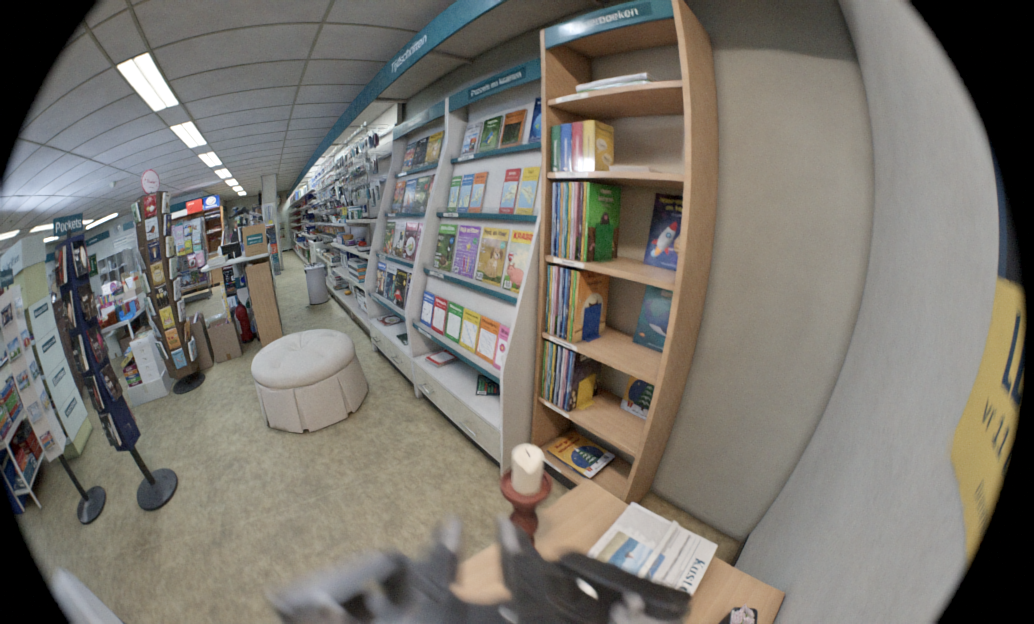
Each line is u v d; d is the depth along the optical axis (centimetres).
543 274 131.7
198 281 494.8
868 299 52.2
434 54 154.7
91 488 67.4
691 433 125.0
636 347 126.4
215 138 256.7
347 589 7.4
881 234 42.4
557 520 58.9
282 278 652.2
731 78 72.9
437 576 8.4
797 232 75.1
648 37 81.3
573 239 117.3
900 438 18.9
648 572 42.6
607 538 50.8
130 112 87.9
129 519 74.0
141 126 120.6
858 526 20.6
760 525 92.4
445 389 189.2
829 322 71.7
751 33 57.1
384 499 145.0
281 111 255.0
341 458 169.2
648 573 42.4
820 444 64.5
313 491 142.6
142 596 40.3
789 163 69.6
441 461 174.1
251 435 174.9
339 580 7.8
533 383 153.7
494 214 155.9
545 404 150.9
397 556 10.2
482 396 178.4
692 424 124.0
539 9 107.0
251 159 433.0
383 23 137.5
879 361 36.3
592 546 52.3
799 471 76.3
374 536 123.2
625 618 7.0
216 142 272.5
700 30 64.4
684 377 118.3
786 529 56.5
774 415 93.2
